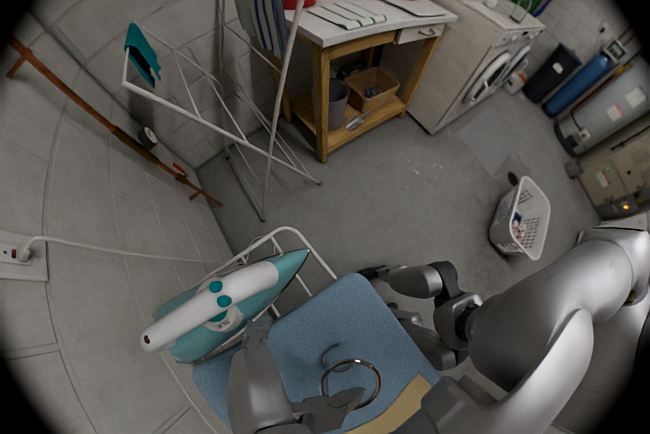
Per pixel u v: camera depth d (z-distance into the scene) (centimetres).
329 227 120.1
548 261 108.1
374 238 117.9
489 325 8.4
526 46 85.1
